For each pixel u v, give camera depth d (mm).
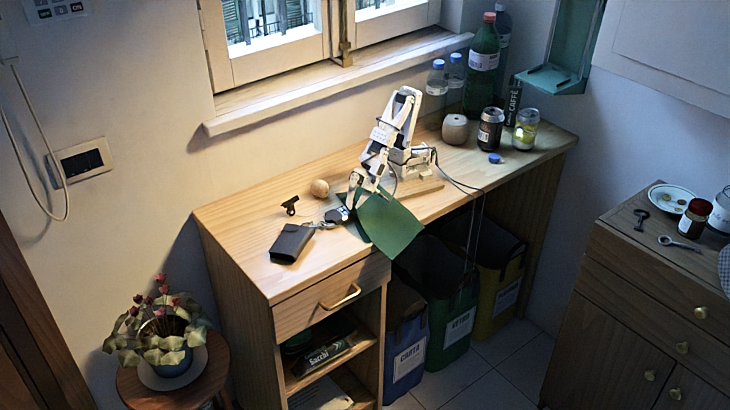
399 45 1706
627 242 1395
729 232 1386
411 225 1406
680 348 1361
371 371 1806
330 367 1596
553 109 1793
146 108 1272
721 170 1457
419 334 1847
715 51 1180
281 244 1346
